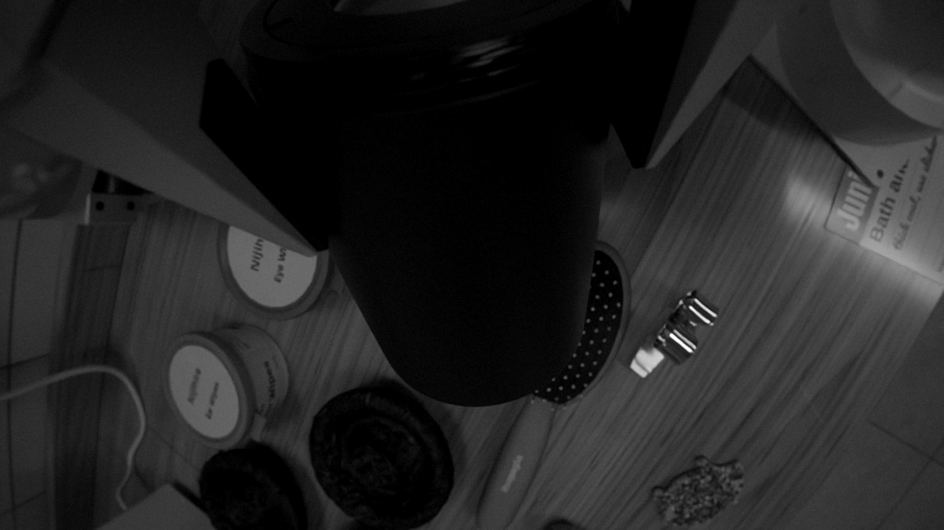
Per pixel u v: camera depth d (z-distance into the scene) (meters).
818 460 0.265
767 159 0.252
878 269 0.242
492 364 0.094
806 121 0.243
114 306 0.399
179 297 0.373
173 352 0.307
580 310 0.102
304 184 0.065
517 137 0.054
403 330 0.087
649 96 0.058
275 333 0.350
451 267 0.069
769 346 0.266
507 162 0.056
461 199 0.059
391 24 0.050
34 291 0.321
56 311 0.342
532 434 0.288
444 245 0.065
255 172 0.052
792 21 0.210
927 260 0.232
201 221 0.356
